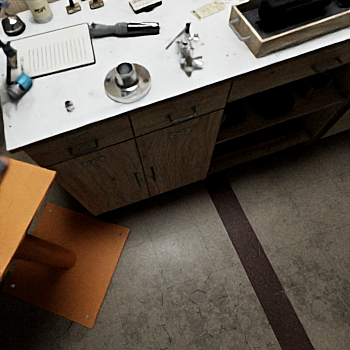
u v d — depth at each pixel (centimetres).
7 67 87.5
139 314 138.0
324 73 121.9
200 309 136.0
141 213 159.4
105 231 156.0
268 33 78.9
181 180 144.0
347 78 119.8
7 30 91.9
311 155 162.6
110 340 134.7
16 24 91.3
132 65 73.9
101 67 83.5
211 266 143.5
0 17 98.5
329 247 141.1
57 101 79.9
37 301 144.6
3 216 69.6
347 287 133.0
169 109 85.0
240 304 135.0
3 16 98.5
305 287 134.9
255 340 128.3
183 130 98.7
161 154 110.3
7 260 64.9
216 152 155.6
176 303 138.2
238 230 149.5
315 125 149.3
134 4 91.1
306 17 79.9
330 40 78.2
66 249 141.8
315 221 147.1
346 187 152.7
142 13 91.5
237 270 141.4
